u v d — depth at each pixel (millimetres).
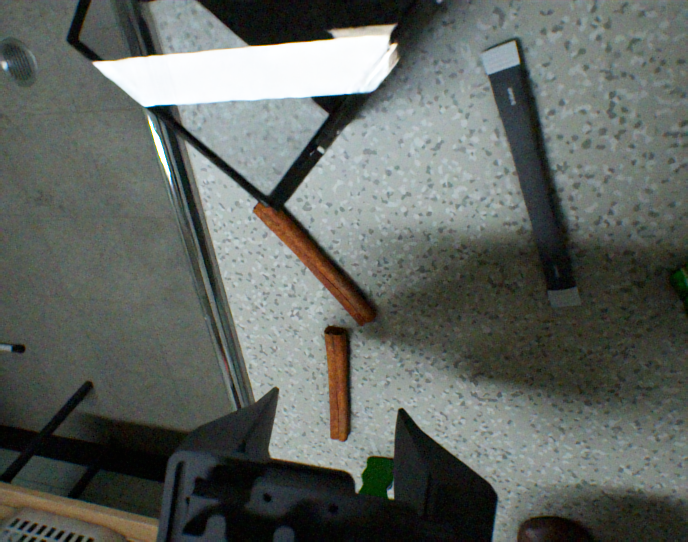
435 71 204
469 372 270
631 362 239
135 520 1460
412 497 200
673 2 171
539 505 301
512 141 202
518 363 258
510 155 211
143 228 1545
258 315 296
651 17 175
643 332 231
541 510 303
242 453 174
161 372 1850
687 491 265
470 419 285
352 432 319
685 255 209
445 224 234
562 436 272
